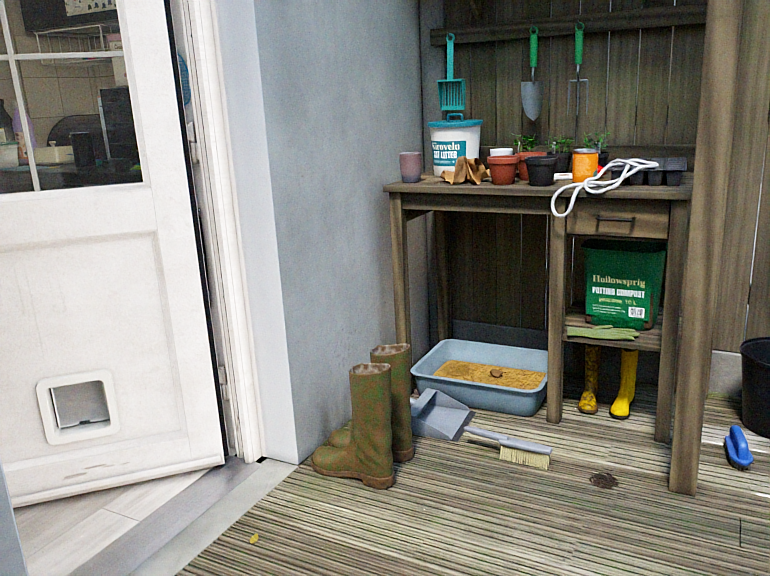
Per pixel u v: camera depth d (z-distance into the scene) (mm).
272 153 1837
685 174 2200
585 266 2217
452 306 2863
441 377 2406
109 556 1705
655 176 1987
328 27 2027
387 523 1790
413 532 1746
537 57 2421
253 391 2082
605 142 2395
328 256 2141
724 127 1558
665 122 2286
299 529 1781
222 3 1753
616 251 2122
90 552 1732
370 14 2242
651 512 1777
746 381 2127
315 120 2008
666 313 1995
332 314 2194
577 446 2117
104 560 1691
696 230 1646
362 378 1849
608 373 2621
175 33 1851
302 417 2088
